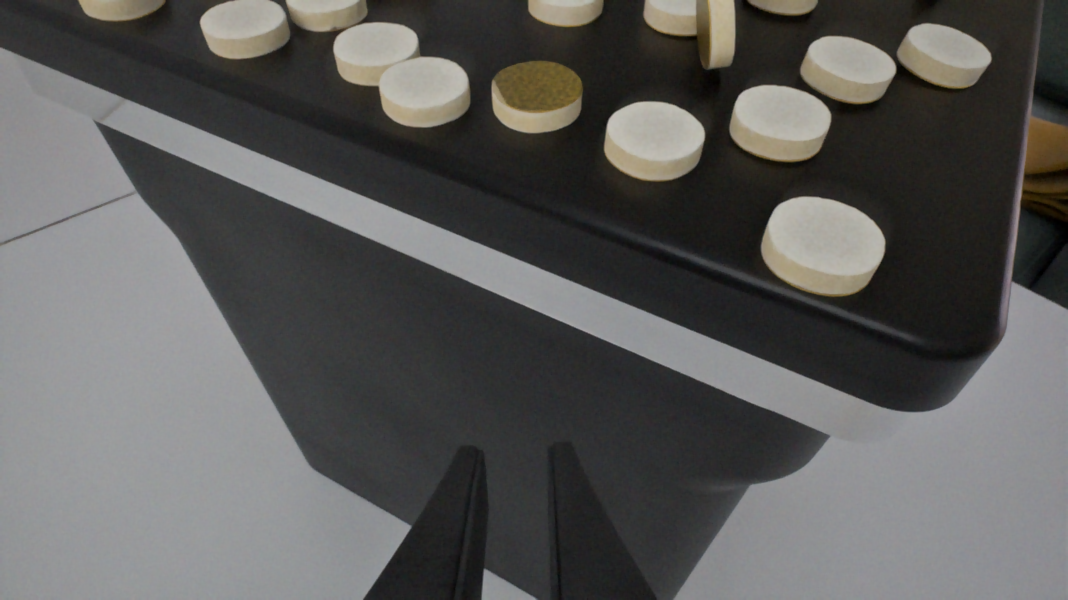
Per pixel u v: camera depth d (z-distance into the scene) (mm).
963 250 144
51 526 411
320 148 177
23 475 433
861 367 136
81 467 438
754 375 158
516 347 213
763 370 155
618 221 147
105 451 447
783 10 206
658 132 157
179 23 199
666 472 220
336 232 219
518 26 200
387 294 231
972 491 450
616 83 182
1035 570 416
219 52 187
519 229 160
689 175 157
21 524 412
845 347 135
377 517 422
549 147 163
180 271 561
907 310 132
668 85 182
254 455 448
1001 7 225
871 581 407
